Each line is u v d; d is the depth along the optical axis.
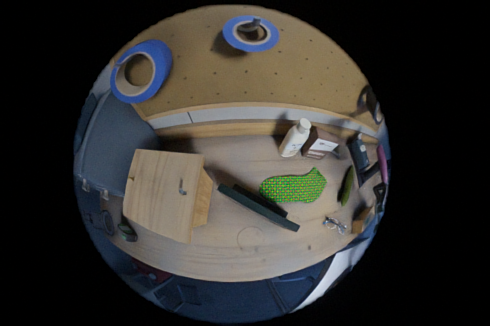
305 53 0.124
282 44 0.120
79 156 0.077
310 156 0.355
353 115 0.237
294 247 0.281
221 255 0.287
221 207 0.332
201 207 0.264
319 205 0.315
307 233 0.291
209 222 0.319
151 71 0.152
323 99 0.223
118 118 0.175
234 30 0.079
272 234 0.301
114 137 0.172
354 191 0.312
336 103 0.221
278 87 0.217
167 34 0.085
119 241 0.279
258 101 0.259
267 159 0.370
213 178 0.358
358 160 0.317
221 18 0.076
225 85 0.217
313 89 0.203
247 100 0.257
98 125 0.115
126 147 0.216
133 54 0.069
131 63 0.110
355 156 0.330
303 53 0.126
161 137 0.376
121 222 0.310
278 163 0.365
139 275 0.571
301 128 0.250
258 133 0.388
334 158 0.361
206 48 0.136
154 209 0.177
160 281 0.589
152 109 0.249
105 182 0.143
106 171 0.149
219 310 0.655
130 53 0.063
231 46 0.136
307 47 0.108
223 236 0.306
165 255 0.282
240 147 0.385
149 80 0.171
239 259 0.281
